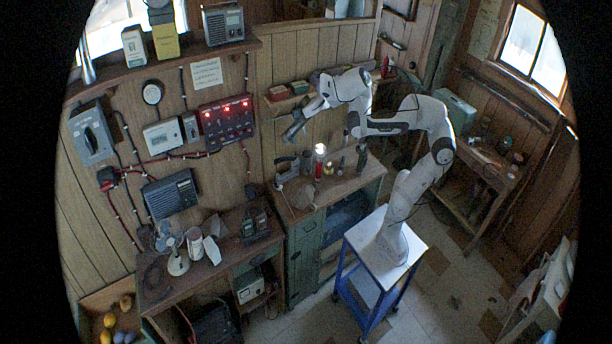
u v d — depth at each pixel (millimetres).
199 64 914
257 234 1251
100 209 939
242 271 1285
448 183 2590
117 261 1105
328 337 1776
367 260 1393
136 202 1017
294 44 1138
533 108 1838
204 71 939
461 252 2357
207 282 1128
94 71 645
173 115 947
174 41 741
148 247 1124
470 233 2486
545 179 1876
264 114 1231
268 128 1288
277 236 1299
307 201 1303
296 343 1730
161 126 907
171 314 1426
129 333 1077
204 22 797
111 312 1172
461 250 2373
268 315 1673
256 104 1155
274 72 1149
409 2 2541
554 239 1887
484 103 2222
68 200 821
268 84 1162
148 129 882
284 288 1653
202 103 998
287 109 1300
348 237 1482
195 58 791
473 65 2217
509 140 2017
